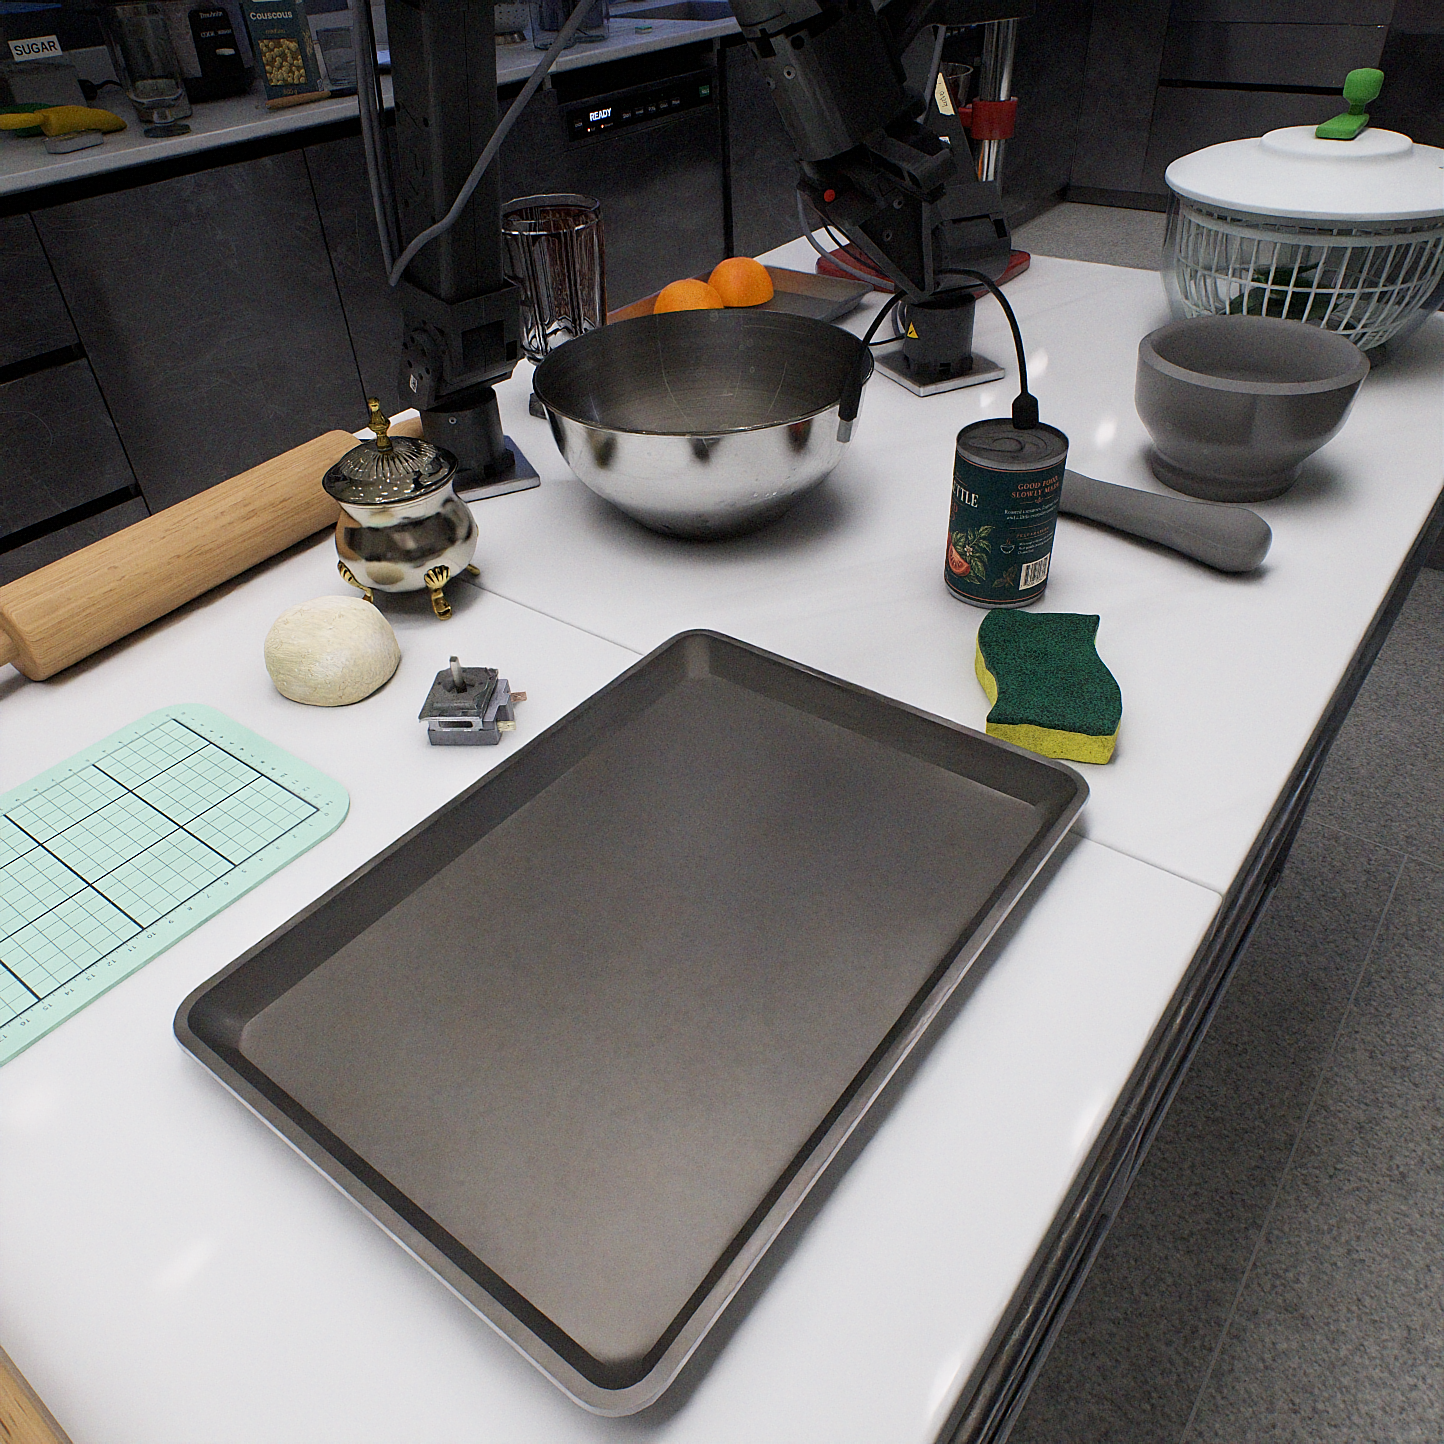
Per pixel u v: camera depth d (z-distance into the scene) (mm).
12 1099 453
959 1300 372
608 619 720
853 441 920
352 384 2239
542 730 631
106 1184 421
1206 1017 1310
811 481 748
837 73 498
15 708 673
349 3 2646
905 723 596
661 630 707
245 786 600
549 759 592
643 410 881
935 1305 371
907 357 1026
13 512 1812
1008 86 1110
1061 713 578
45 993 493
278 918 525
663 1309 374
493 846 556
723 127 2888
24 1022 480
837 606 719
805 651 680
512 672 678
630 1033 463
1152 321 1112
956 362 997
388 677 674
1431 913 1576
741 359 880
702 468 701
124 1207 413
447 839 547
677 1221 398
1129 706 622
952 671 656
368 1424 351
